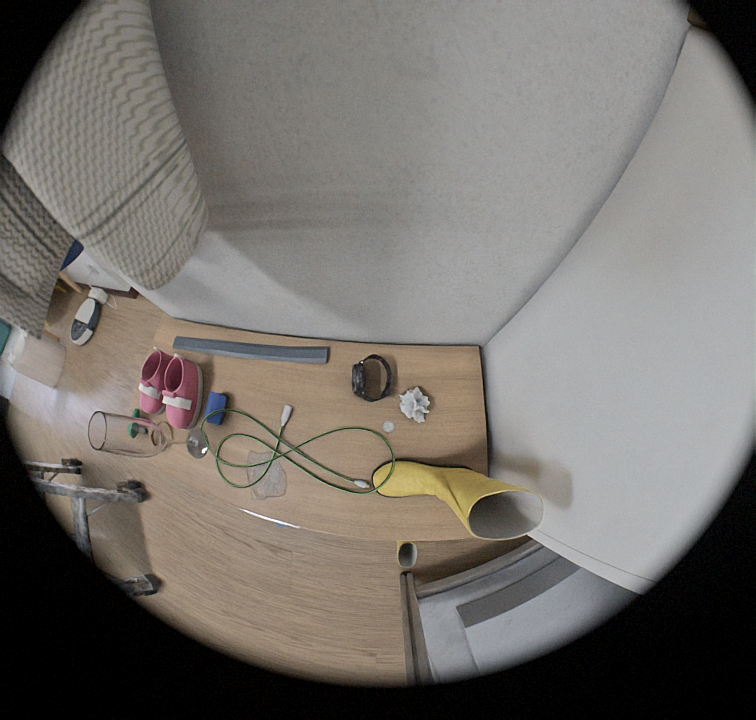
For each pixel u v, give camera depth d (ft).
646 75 0.216
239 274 0.951
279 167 0.530
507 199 0.564
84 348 2.570
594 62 0.249
